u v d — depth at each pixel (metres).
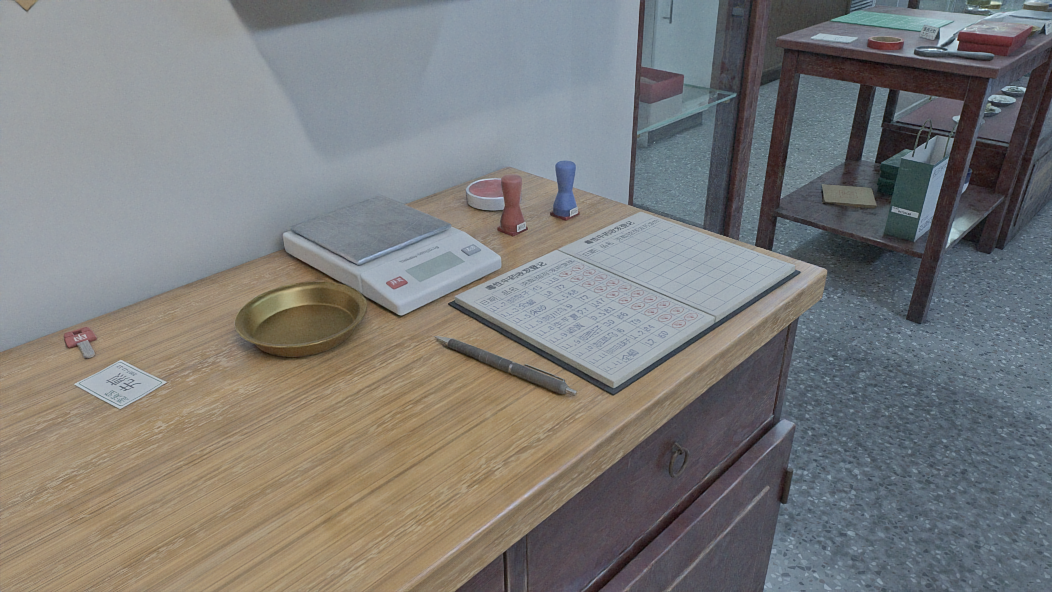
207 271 0.783
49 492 0.514
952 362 2.168
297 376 0.624
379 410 0.584
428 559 0.460
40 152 0.640
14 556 0.467
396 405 0.589
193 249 0.764
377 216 0.814
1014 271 2.626
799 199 2.631
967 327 2.324
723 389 0.735
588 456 0.544
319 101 0.810
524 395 0.598
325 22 0.785
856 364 2.165
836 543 1.609
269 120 0.777
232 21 0.718
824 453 1.848
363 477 0.521
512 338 0.665
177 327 0.692
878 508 1.692
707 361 0.637
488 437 0.555
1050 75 2.482
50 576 0.453
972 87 2.015
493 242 0.835
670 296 0.710
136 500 0.506
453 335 0.674
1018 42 2.099
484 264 0.756
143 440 0.558
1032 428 1.918
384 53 0.848
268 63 0.756
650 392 0.599
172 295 0.743
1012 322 2.345
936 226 2.203
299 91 0.790
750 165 3.547
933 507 1.693
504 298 0.711
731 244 0.802
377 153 0.886
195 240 0.763
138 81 0.676
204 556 0.464
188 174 0.736
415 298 0.703
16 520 0.492
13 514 0.497
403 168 0.921
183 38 0.691
